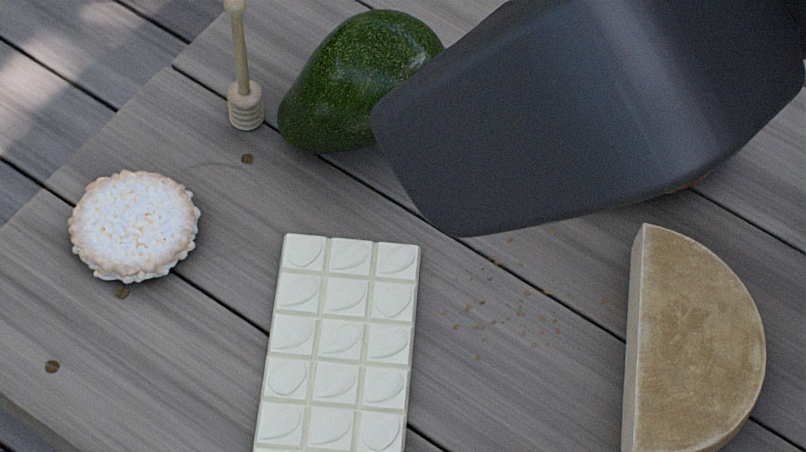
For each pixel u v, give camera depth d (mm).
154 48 1804
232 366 698
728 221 758
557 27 264
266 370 691
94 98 1772
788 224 759
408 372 695
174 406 684
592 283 733
